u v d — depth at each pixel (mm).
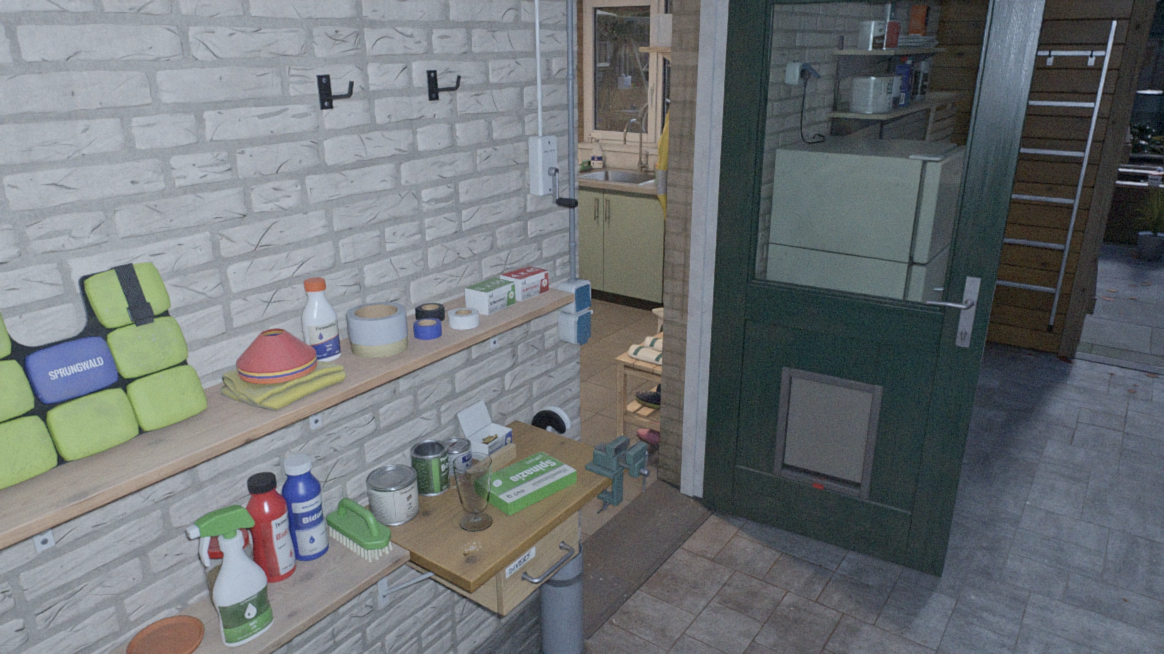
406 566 1797
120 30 1095
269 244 1351
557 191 1875
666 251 3117
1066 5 4301
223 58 1224
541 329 2047
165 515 1295
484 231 1794
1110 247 7282
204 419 1194
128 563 1258
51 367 1040
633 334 5198
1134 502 3282
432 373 1742
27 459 1009
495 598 1534
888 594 2748
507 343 1938
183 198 1213
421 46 1537
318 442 1520
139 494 1251
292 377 1248
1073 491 3365
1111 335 5128
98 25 1073
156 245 1195
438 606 1919
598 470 1757
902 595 2742
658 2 5636
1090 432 3867
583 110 6294
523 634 2260
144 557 1280
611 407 4163
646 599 2731
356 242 1501
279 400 1219
